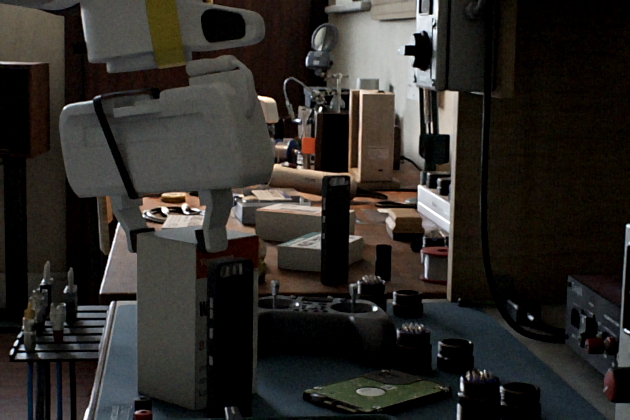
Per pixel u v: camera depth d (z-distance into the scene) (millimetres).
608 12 1258
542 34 1253
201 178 844
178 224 1580
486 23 1092
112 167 911
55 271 4489
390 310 1235
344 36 3865
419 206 1949
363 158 2212
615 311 959
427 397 921
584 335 972
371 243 1647
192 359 887
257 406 907
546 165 1274
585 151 1277
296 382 971
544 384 980
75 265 4284
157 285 906
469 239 1276
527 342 1123
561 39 1256
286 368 1012
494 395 863
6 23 4340
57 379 1099
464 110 1255
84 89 4200
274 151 2430
